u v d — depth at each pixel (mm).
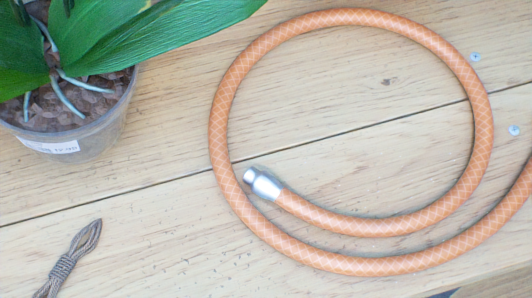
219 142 682
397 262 649
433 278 661
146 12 568
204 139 699
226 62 726
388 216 679
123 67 588
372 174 692
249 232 670
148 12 567
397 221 661
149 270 656
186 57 726
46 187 679
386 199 684
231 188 668
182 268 658
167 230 669
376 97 718
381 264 648
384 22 731
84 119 609
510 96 723
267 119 707
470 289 1399
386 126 708
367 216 678
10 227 666
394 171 694
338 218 660
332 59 730
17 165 685
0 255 657
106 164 688
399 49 736
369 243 670
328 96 717
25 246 660
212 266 659
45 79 606
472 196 688
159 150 694
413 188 689
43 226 667
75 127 605
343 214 678
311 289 655
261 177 666
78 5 578
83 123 607
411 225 662
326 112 711
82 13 576
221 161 676
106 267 656
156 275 655
